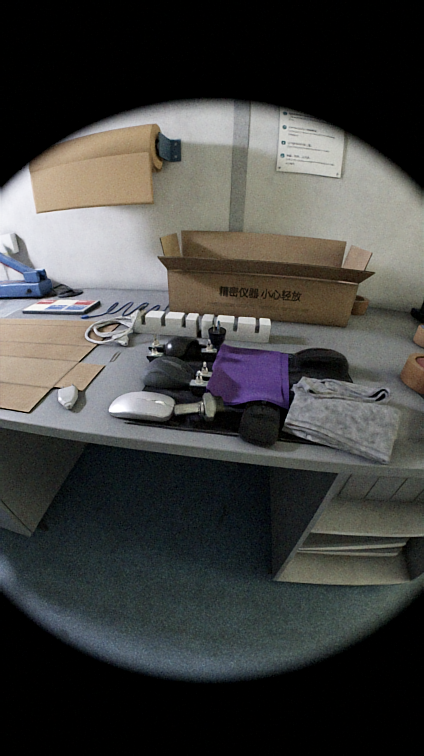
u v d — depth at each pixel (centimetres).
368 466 35.2
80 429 39.6
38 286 92.2
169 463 136.7
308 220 81.4
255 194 79.1
